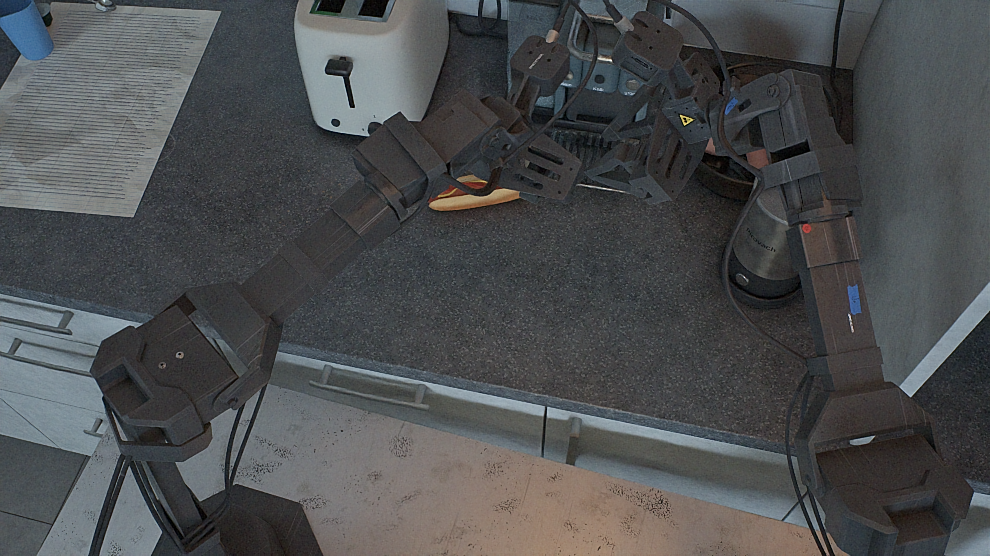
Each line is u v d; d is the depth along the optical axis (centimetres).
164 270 112.5
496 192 114.3
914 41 100.0
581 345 105.0
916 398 100.1
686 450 108.8
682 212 115.4
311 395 123.0
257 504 102.7
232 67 132.5
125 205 118.4
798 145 66.9
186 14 139.4
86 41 136.6
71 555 100.8
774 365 102.9
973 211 73.9
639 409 100.3
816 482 63.4
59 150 124.2
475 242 113.6
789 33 126.2
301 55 112.5
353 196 70.6
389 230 71.1
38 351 135.0
